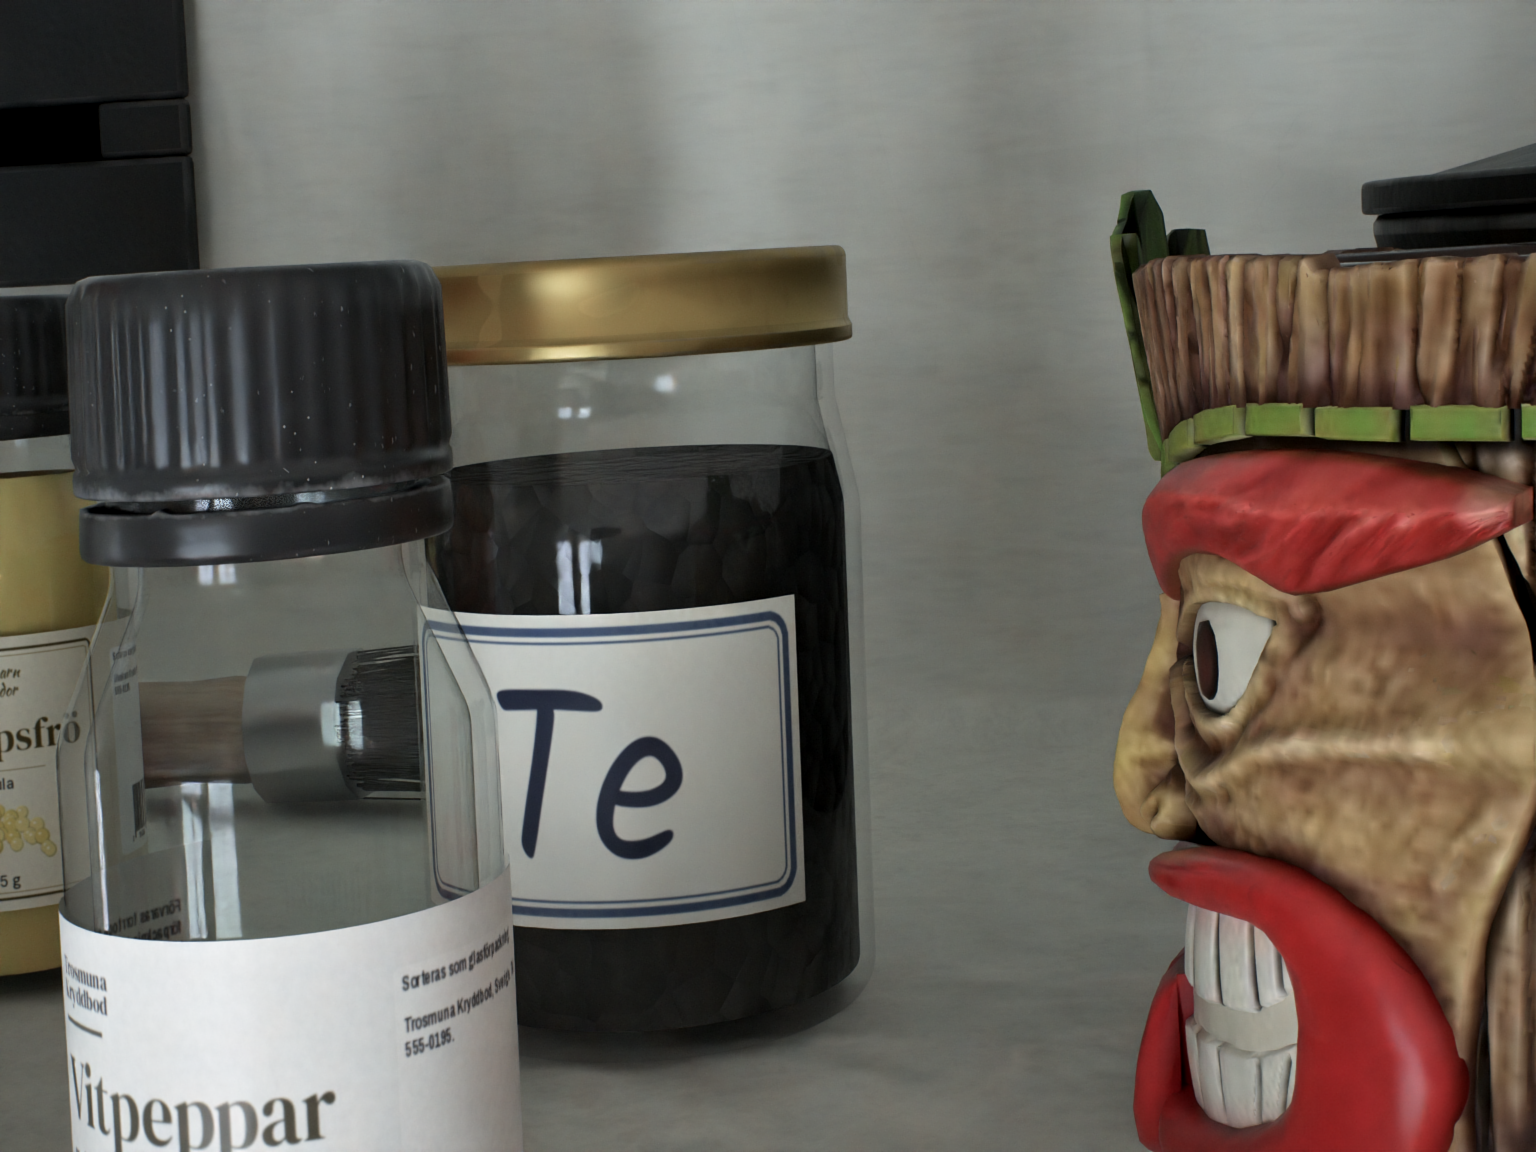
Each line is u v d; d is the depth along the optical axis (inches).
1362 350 9.10
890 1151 12.60
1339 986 9.36
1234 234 22.04
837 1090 13.54
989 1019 14.62
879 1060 14.00
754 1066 14.02
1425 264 8.75
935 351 22.77
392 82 23.67
